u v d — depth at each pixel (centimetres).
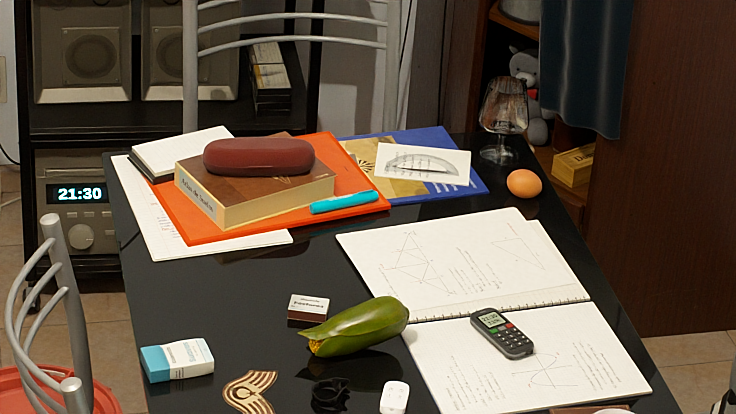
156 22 346.1
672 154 344.0
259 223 258.2
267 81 351.3
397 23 315.1
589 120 337.4
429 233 260.1
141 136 344.4
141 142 345.0
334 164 274.2
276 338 238.3
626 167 343.2
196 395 226.5
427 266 252.6
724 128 343.5
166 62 350.3
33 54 343.4
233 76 354.1
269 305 244.8
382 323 231.2
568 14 331.0
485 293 247.8
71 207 354.2
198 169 262.0
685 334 371.4
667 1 324.2
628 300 362.2
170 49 348.8
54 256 243.4
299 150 260.3
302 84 365.2
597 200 346.0
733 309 370.6
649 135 340.2
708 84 336.7
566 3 331.2
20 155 342.2
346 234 258.2
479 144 287.5
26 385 228.3
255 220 258.4
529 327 241.7
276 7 390.1
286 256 255.5
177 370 226.1
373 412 226.2
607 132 334.3
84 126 344.0
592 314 245.5
